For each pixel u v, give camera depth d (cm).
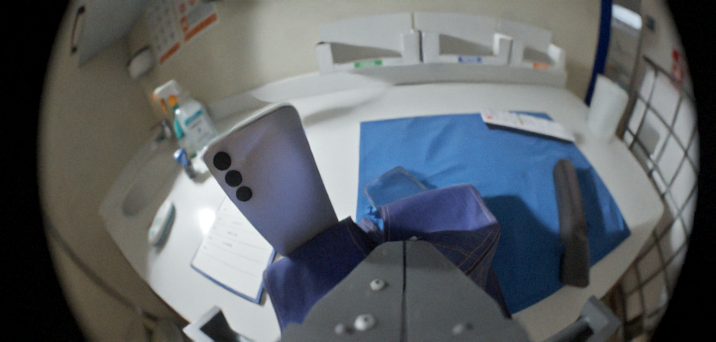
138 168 47.6
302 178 15.7
